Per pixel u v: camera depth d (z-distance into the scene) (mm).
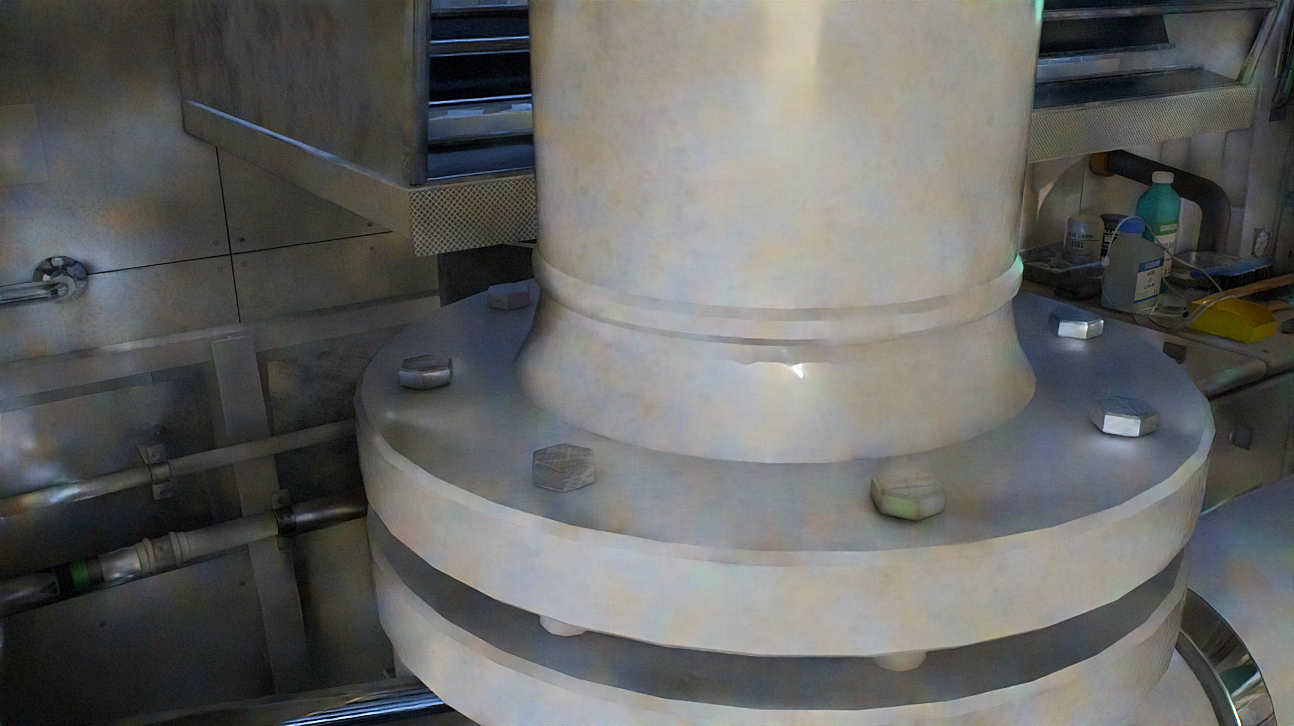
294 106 1299
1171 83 1745
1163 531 361
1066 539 331
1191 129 1729
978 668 356
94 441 1793
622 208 378
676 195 365
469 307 543
